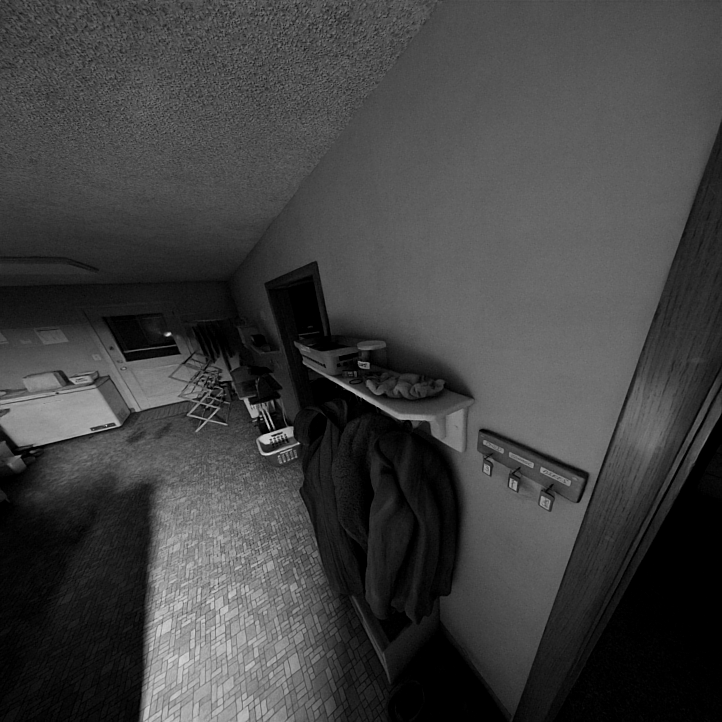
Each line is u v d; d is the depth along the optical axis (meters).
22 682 1.026
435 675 0.932
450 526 0.660
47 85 0.432
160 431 3.091
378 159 0.537
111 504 1.956
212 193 0.884
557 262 0.333
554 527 0.464
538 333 0.381
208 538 1.611
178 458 2.502
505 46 0.308
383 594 0.589
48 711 0.946
